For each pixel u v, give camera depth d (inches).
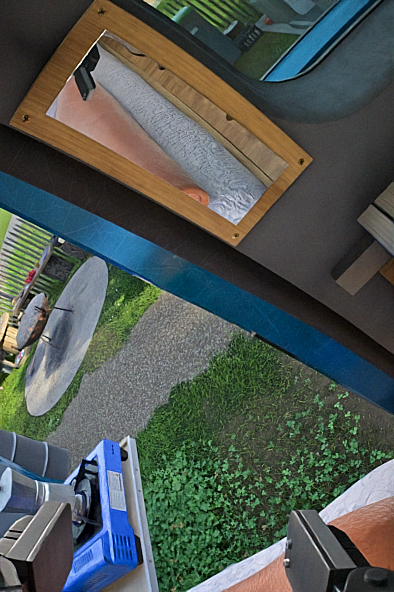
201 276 21.69
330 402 70.01
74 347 180.91
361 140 12.82
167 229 12.54
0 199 15.36
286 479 67.70
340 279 16.37
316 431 69.98
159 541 89.69
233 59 169.59
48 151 9.99
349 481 58.95
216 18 243.49
